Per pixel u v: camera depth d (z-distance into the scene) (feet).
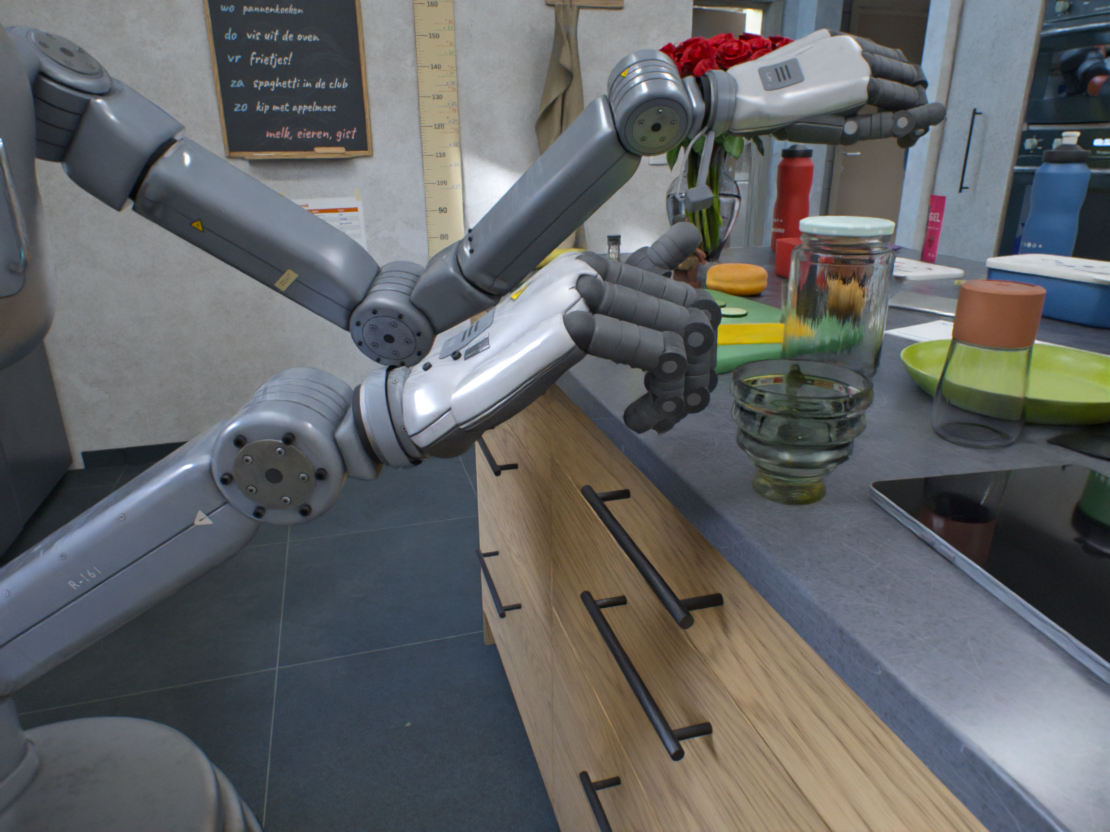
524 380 1.320
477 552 4.909
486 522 5.284
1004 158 10.035
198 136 8.402
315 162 8.824
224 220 2.952
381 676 5.597
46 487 8.128
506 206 2.882
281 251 3.020
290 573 6.942
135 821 3.323
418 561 7.132
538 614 3.939
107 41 7.885
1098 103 8.752
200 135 8.404
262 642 5.984
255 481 1.461
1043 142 9.469
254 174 8.685
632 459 2.046
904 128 2.466
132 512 1.513
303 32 8.327
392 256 9.425
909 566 1.373
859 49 2.474
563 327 1.280
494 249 2.896
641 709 2.526
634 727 2.616
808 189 5.060
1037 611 1.195
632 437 2.029
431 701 5.344
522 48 9.056
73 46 2.816
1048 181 3.760
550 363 1.299
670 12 9.406
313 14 8.298
